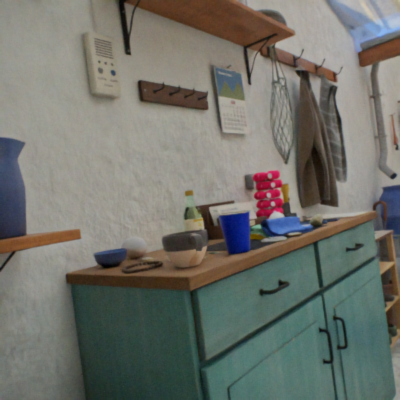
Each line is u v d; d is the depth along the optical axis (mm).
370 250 1649
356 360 1407
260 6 2087
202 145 1605
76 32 1202
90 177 1188
